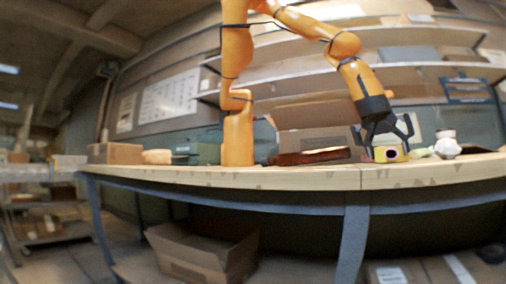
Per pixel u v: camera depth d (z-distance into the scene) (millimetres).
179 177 347
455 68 494
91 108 2654
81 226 1121
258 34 1238
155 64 1896
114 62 2188
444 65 505
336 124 585
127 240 1269
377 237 802
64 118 4236
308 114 590
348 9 981
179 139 1504
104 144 648
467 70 477
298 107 582
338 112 549
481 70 427
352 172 221
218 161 827
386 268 477
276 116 635
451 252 513
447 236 599
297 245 993
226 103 594
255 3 356
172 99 1601
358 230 236
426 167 178
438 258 438
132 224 1723
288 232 1032
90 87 2527
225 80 536
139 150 781
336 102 525
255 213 1141
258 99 1145
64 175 630
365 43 833
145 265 722
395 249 734
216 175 309
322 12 1074
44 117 4617
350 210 248
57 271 485
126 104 2046
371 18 676
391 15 797
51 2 714
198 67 1517
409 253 685
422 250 652
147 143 1709
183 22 1856
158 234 769
